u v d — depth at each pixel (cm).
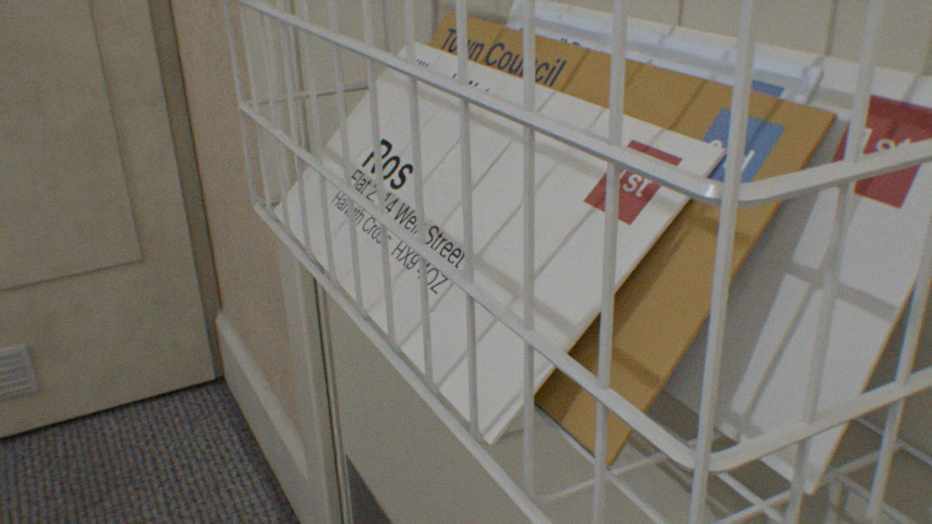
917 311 17.2
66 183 112.7
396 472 70.9
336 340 78.3
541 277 27.3
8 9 102.5
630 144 27.8
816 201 23.8
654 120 28.0
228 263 117.7
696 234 24.8
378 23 53.0
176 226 121.9
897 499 25.8
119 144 114.3
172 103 117.8
